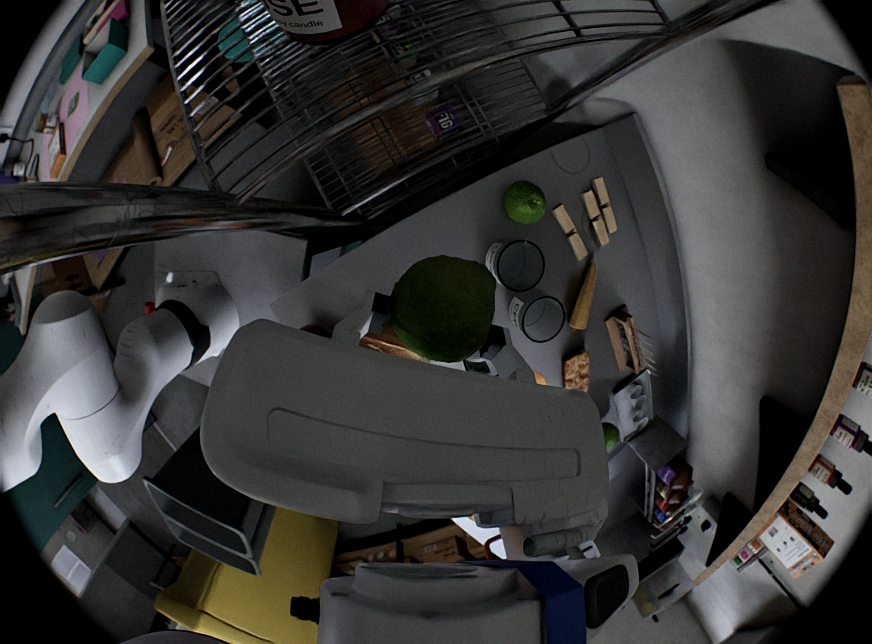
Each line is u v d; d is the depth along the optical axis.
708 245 0.316
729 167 0.216
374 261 0.424
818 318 0.135
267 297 0.469
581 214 0.440
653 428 0.567
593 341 0.503
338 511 0.064
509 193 0.381
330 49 0.115
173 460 0.703
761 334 0.249
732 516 0.296
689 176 0.294
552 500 0.097
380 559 1.578
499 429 0.117
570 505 0.097
